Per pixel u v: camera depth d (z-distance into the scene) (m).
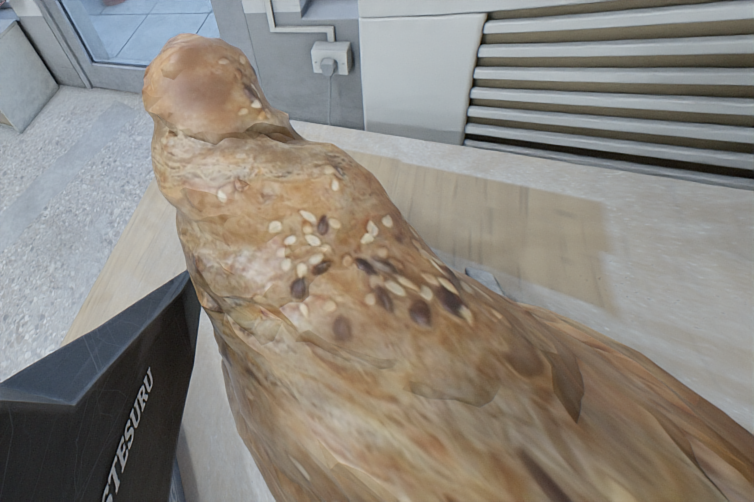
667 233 0.378
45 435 0.064
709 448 0.080
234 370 0.094
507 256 0.378
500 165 0.423
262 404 0.087
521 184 0.410
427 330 0.076
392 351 0.075
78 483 0.069
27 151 1.983
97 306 0.469
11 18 2.079
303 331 0.080
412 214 0.413
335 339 0.077
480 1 0.421
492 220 0.395
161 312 0.094
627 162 0.496
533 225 0.389
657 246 0.374
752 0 0.390
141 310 0.096
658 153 0.475
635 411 0.080
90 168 1.726
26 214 1.690
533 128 0.507
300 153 0.086
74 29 1.875
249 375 0.089
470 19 0.435
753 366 0.340
